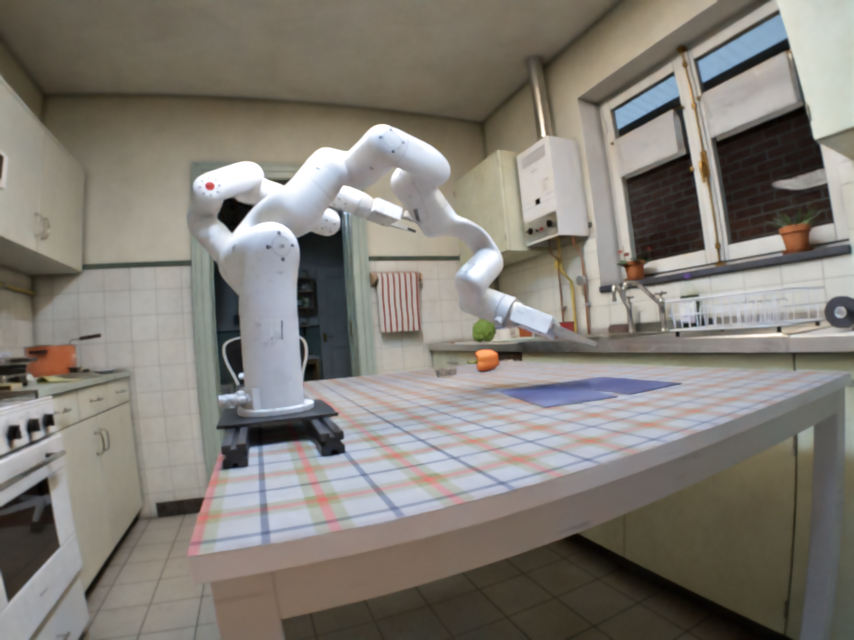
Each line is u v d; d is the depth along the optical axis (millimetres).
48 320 2057
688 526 1163
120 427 1997
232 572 278
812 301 1270
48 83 1975
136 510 2058
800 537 856
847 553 752
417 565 344
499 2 1916
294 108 2686
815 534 708
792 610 853
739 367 1020
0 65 1577
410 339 2916
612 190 2314
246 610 287
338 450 535
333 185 769
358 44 2175
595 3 1920
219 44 2001
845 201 1140
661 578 1333
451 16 2007
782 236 1368
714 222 1728
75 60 1856
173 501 2261
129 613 1298
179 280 2366
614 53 1983
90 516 1469
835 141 970
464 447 531
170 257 2351
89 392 1639
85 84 2074
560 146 2258
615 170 2266
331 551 307
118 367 2202
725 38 1569
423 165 825
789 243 1339
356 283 2781
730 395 660
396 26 2055
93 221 2180
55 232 1796
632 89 2084
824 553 688
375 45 2200
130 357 2233
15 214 1421
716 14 1520
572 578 1480
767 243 1537
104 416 1788
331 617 1343
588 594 1364
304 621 1319
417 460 489
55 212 1791
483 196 2675
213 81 2319
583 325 2382
